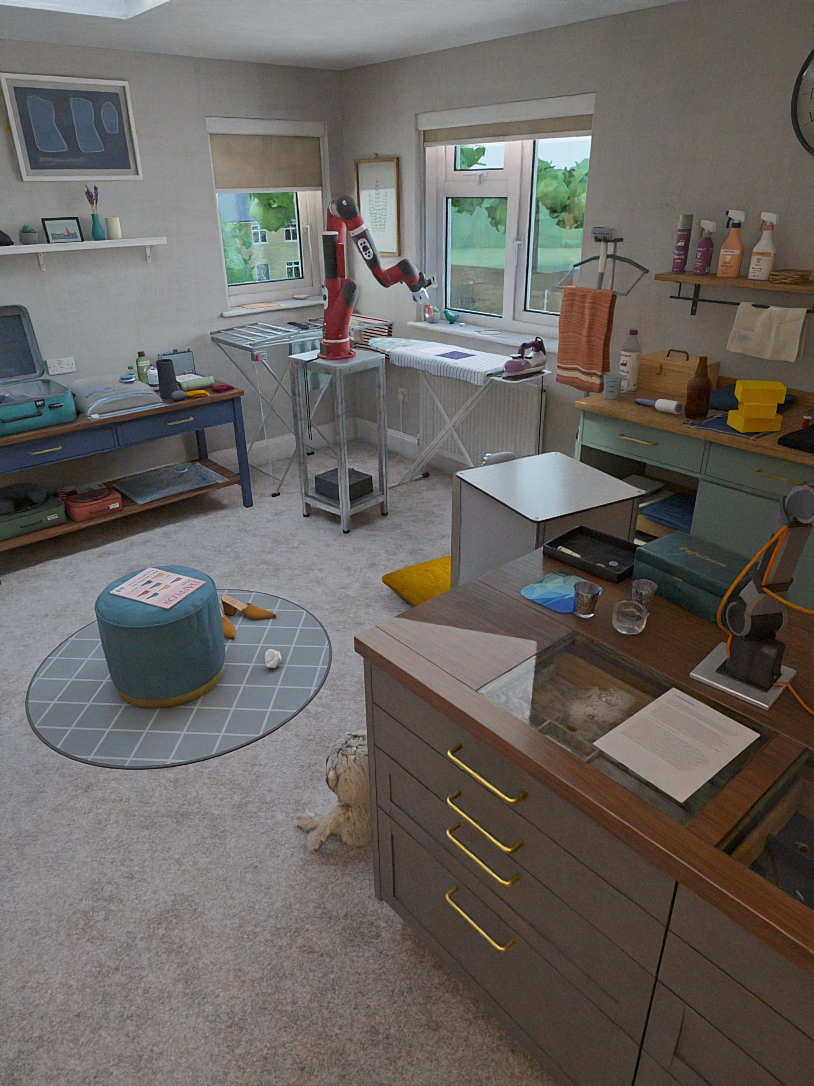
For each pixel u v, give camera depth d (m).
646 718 1.277
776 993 0.968
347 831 2.101
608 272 3.528
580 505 2.180
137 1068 1.606
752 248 2.995
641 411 2.964
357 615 3.277
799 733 1.236
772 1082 1.021
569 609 1.602
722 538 2.811
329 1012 1.707
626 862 1.115
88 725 2.627
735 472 2.712
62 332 3.969
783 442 2.546
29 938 1.889
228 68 4.089
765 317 2.878
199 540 4.002
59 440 3.552
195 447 4.714
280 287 4.955
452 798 1.402
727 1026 1.055
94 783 2.378
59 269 3.859
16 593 3.509
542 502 2.205
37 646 3.098
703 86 2.953
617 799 1.111
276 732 2.585
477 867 1.462
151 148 3.962
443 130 4.105
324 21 3.161
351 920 1.920
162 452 4.576
